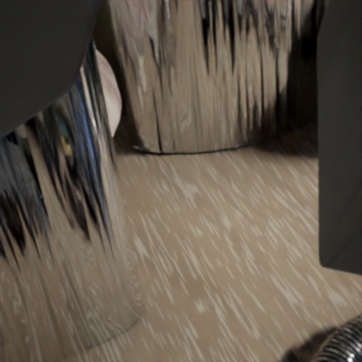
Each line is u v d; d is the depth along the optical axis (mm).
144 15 295
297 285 271
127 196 319
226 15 295
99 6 82
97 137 211
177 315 265
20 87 84
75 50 76
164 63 308
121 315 255
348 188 107
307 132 343
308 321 258
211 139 332
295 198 308
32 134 198
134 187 323
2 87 85
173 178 326
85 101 202
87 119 205
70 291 236
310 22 313
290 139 340
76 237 225
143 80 315
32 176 205
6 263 220
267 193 312
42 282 229
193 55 305
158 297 273
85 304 243
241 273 278
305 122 344
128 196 319
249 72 314
